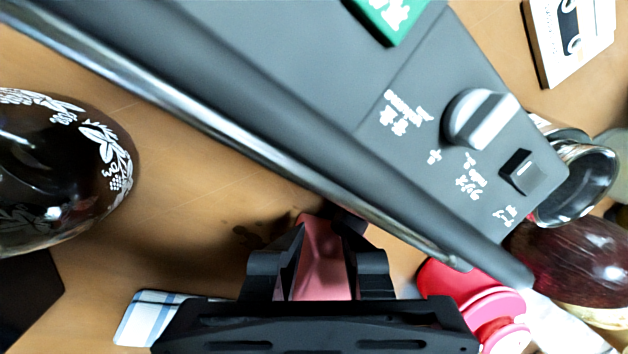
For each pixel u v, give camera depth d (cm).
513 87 26.2
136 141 19.6
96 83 17.5
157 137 19.8
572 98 28.8
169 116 19.4
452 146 10.5
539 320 51.4
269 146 7.4
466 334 10.8
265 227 25.8
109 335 26.6
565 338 57.8
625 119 32.3
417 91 9.0
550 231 29.4
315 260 19.2
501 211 13.0
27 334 24.3
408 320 12.3
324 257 19.4
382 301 12.6
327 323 10.3
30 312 20.2
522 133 11.2
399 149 9.9
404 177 6.1
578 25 23.9
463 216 12.5
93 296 24.3
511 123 10.8
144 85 5.8
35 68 16.6
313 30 7.4
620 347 46.1
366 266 14.2
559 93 28.1
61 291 22.7
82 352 26.7
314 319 10.3
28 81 16.8
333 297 21.1
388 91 8.7
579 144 21.3
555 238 28.7
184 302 12.9
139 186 21.0
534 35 23.7
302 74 7.9
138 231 22.6
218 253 25.8
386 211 6.4
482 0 21.7
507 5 22.4
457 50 8.8
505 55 24.4
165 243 23.8
